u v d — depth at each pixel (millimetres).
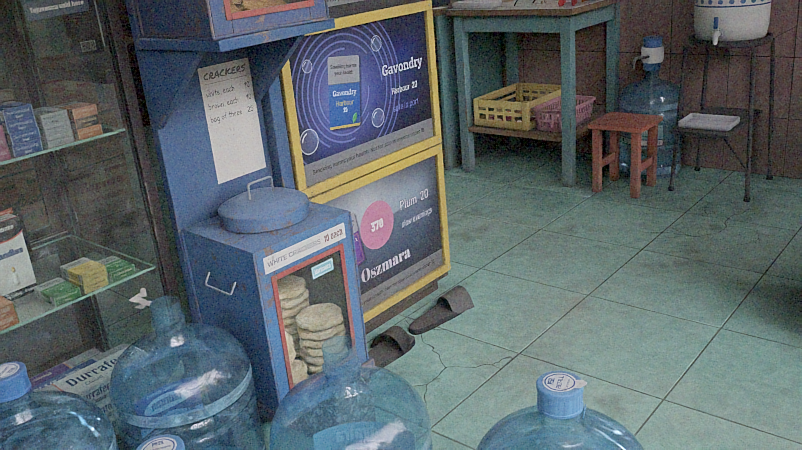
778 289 2221
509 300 2317
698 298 2216
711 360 1907
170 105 1422
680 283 2316
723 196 2974
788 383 1784
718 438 1624
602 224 2818
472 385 1903
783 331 2002
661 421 1697
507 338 2105
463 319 2231
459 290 2271
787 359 1878
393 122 2081
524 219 2939
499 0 3229
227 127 1609
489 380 1918
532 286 2391
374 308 2138
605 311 2196
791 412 1682
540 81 3727
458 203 3181
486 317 2229
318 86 1844
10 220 1476
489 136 3851
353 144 1974
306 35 1772
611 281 2373
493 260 2609
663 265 2445
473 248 2719
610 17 3266
